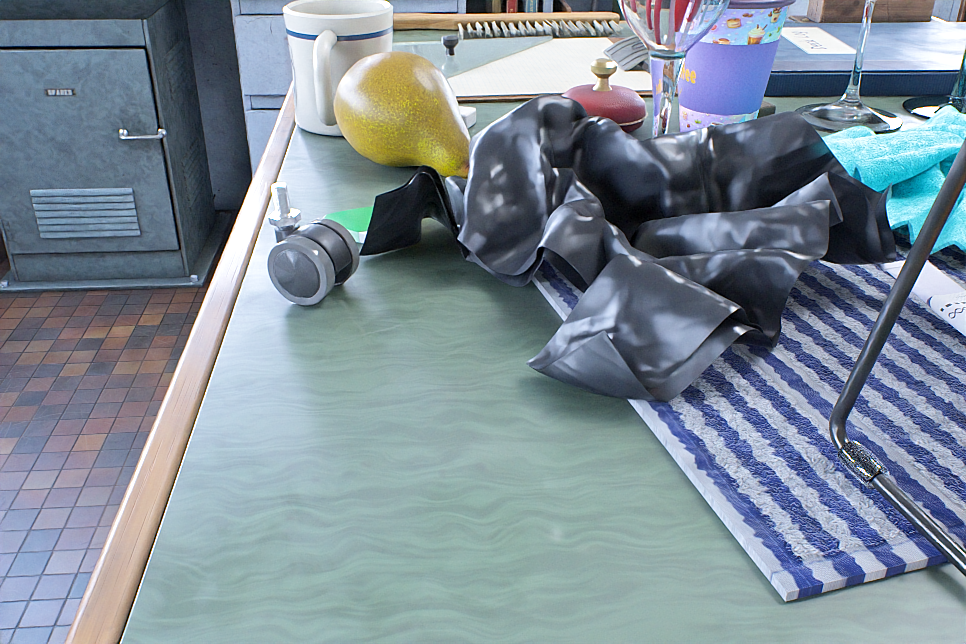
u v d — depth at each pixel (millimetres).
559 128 497
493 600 294
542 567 307
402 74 608
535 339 440
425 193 519
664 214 486
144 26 2117
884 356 419
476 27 1034
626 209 498
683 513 331
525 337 441
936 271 458
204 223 2612
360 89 609
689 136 496
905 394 392
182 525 324
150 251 2382
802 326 443
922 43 900
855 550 309
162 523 325
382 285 489
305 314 460
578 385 391
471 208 485
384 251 522
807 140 495
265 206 588
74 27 2107
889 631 284
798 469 347
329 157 669
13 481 1705
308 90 698
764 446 359
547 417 383
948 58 846
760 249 412
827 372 407
